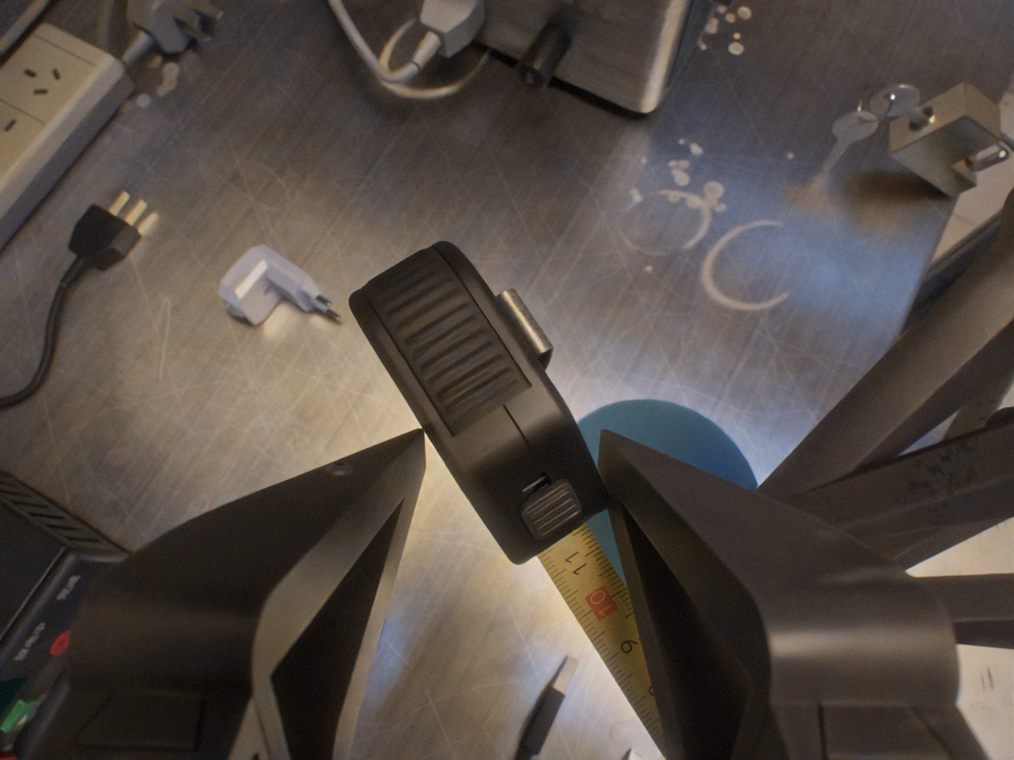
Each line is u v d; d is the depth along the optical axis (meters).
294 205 0.403
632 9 0.340
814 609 0.070
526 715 0.325
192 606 0.071
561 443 0.112
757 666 0.071
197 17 0.410
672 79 0.391
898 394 0.111
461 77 0.426
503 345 0.112
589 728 0.323
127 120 0.423
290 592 0.077
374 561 0.119
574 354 0.374
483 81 0.425
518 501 0.115
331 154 0.413
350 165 0.410
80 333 0.384
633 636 0.144
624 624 0.144
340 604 0.113
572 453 0.114
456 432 0.109
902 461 0.106
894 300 0.379
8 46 0.437
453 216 0.399
